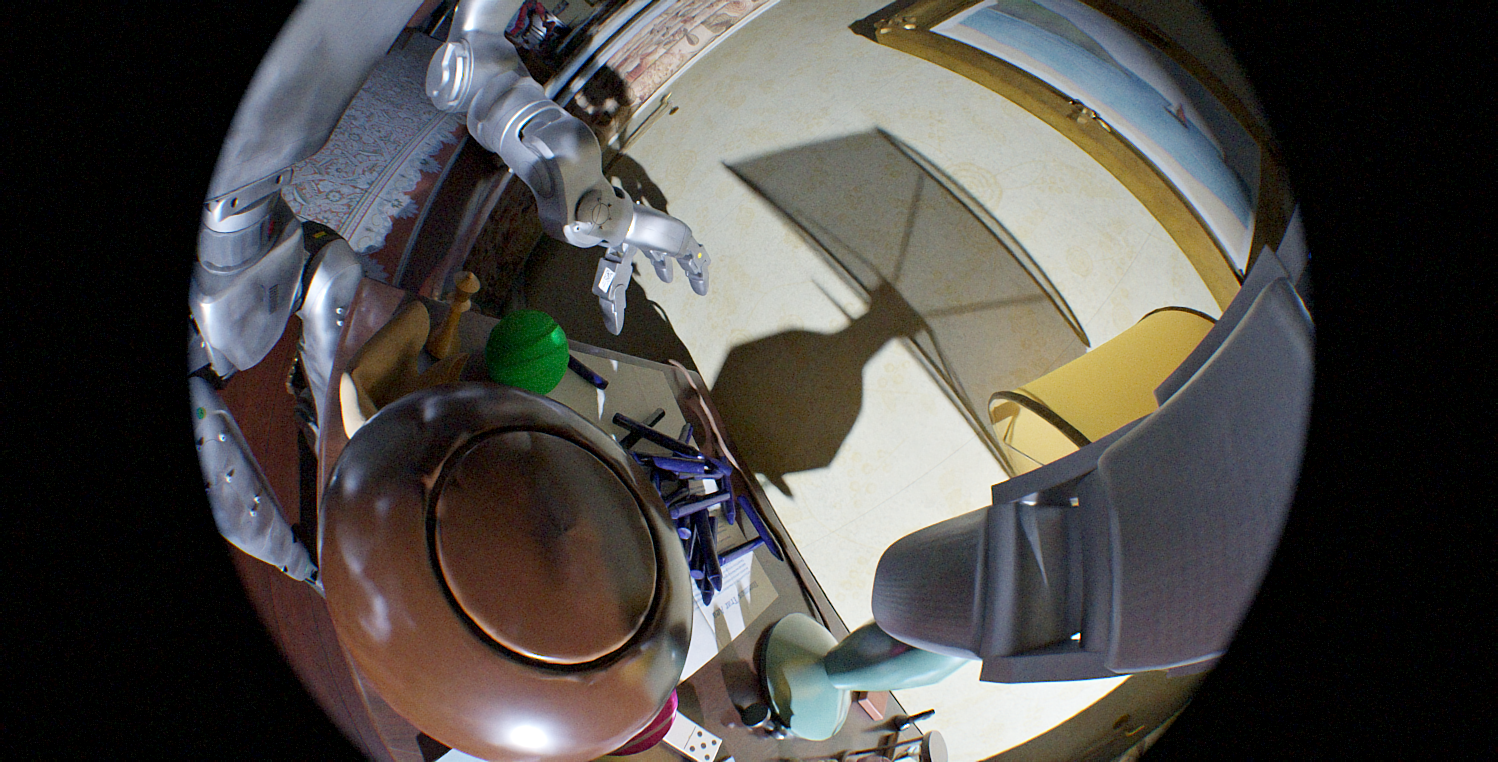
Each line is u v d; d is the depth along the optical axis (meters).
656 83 0.702
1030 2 0.299
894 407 0.376
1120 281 0.243
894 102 0.461
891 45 0.480
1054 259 0.301
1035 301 0.309
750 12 0.635
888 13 0.514
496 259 0.874
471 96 0.146
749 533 0.317
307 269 0.102
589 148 0.184
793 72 0.602
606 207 0.222
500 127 0.154
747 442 0.462
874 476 0.368
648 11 1.463
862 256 0.438
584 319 0.741
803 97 0.566
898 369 0.384
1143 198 0.212
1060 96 0.262
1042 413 0.130
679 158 0.708
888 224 0.428
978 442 0.316
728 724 0.126
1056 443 0.239
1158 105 0.157
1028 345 0.306
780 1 0.744
